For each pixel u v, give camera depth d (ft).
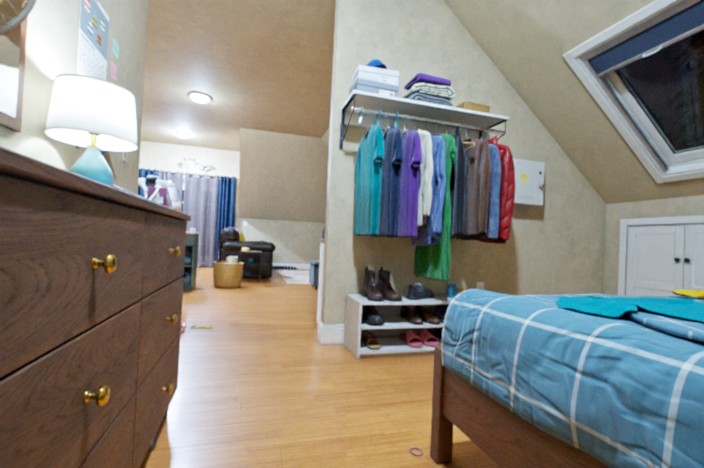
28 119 3.706
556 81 8.670
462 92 9.223
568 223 10.224
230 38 11.794
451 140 7.232
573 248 10.275
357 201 8.005
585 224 10.408
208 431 4.285
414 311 8.006
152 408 3.403
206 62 13.502
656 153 8.480
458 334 3.471
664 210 9.132
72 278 1.726
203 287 16.165
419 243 7.726
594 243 10.505
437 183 7.317
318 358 7.127
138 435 2.980
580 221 10.353
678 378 1.768
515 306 3.030
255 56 12.890
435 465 3.823
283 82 14.922
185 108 18.522
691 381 1.719
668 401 1.765
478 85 9.364
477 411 3.273
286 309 11.963
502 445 2.941
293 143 22.776
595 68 7.855
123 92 4.064
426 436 4.396
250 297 14.038
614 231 10.360
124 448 2.635
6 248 1.247
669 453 1.716
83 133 4.397
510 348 2.808
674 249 8.842
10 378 1.306
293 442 4.134
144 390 3.094
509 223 7.574
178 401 5.020
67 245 1.663
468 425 3.393
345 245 8.305
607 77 8.057
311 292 16.142
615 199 10.260
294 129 21.213
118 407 2.462
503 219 7.586
